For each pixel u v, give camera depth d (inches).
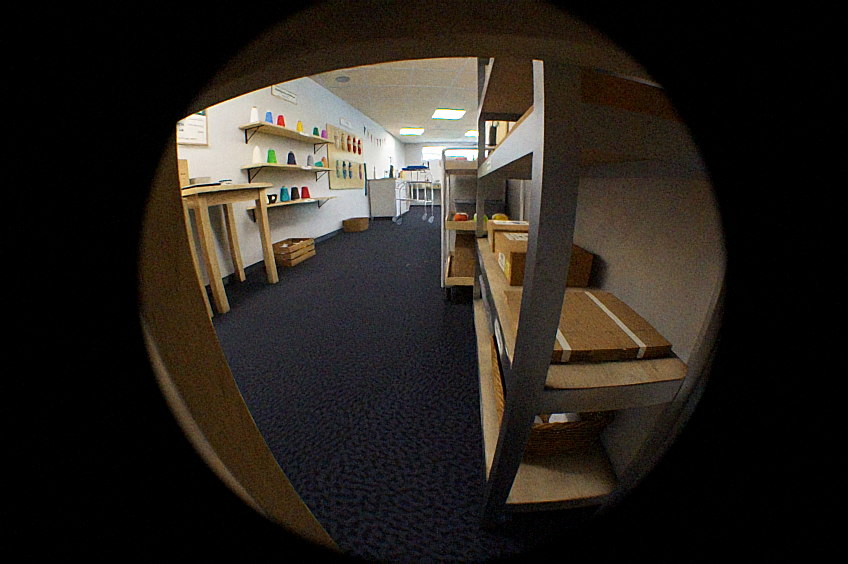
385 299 65.77
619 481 15.62
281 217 105.11
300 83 104.44
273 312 57.96
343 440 27.00
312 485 21.06
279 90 90.45
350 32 3.39
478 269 50.68
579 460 18.44
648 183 16.11
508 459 13.57
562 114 7.80
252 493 7.95
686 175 11.95
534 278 9.84
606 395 11.47
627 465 15.37
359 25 3.34
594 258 25.47
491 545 15.95
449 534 17.19
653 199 15.70
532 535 16.32
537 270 9.73
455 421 30.16
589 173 25.63
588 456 18.64
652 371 11.79
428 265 93.44
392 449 26.22
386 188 210.83
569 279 24.18
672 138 7.42
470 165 51.13
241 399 8.52
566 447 18.80
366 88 134.80
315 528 12.01
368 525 17.79
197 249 63.57
